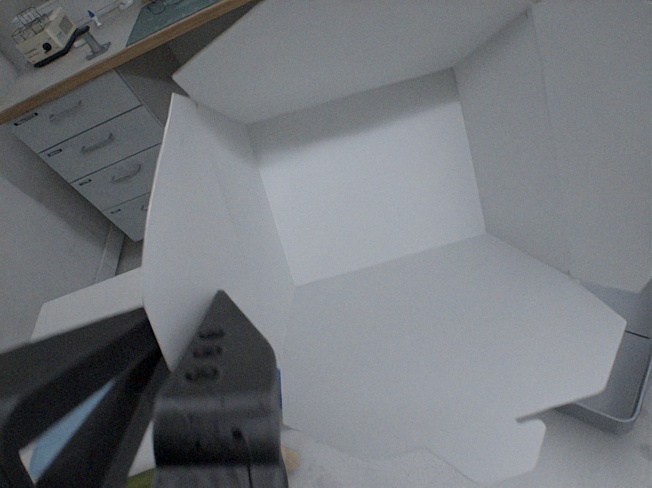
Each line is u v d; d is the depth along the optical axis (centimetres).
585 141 16.0
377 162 23.3
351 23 13.5
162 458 6.7
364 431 14.5
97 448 10.2
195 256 14.0
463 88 22.3
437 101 22.9
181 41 203.6
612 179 15.6
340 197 23.6
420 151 23.4
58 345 9.4
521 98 18.4
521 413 13.7
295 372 17.8
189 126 15.0
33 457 56.7
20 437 7.1
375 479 40.9
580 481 35.2
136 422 11.0
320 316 21.1
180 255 13.1
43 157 174.2
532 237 20.6
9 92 167.4
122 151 176.9
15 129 163.8
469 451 13.0
